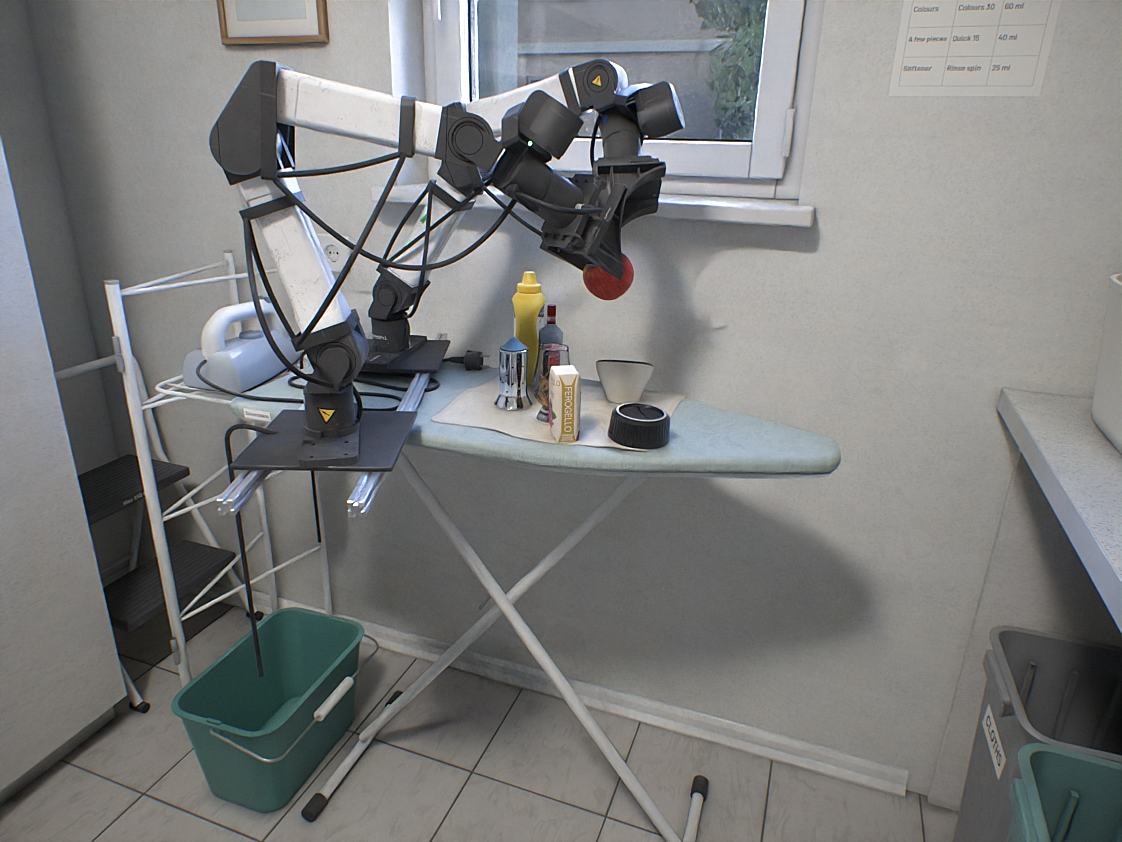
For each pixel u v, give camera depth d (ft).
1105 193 3.669
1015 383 4.084
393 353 4.350
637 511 5.186
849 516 4.658
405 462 4.207
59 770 5.136
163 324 6.220
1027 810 3.057
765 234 4.296
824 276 4.255
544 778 5.160
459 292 5.128
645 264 4.602
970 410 4.209
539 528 5.528
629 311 4.737
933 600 4.640
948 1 3.640
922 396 4.276
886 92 3.859
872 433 4.444
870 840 4.755
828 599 4.889
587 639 5.704
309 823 4.785
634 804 4.974
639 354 4.807
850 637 4.921
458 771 5.201
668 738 5.528
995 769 3.874
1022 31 3.578
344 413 3.136
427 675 4.881
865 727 5.097
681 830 4.795
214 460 6.530
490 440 3.452
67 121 5.880
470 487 5.633
